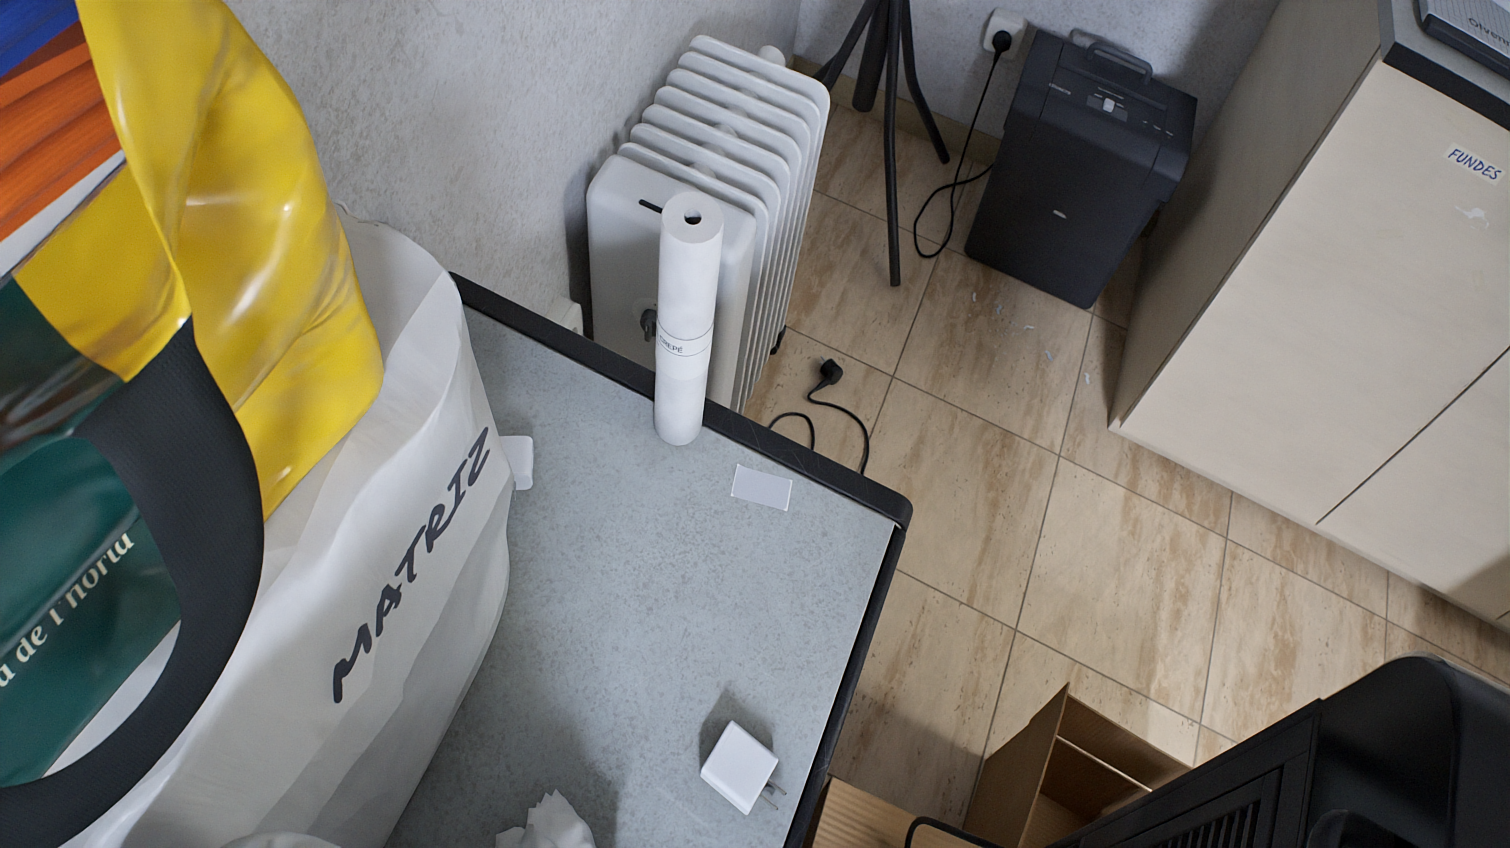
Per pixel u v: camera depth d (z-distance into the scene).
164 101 0.240
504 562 0.717
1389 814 0.340
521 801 0.692
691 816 0.694
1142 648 1.569
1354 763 0.379
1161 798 0.566
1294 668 1.562
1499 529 1.405
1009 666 1.542
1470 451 1.337
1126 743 1.201
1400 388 1.332
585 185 1.265
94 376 0.255
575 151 1.192
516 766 0.704
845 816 0.902
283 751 0.444
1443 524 1.463
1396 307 1.245
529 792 0.696
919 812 1.419
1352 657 1.577
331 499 0.447
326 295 0.374
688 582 0.786
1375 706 0.380
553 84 1.064
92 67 0.258
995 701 1.512
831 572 0.798
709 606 0.776
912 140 2.155
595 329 1.389
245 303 0.327
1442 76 0.984
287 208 0.332
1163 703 1.522
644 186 1.175
